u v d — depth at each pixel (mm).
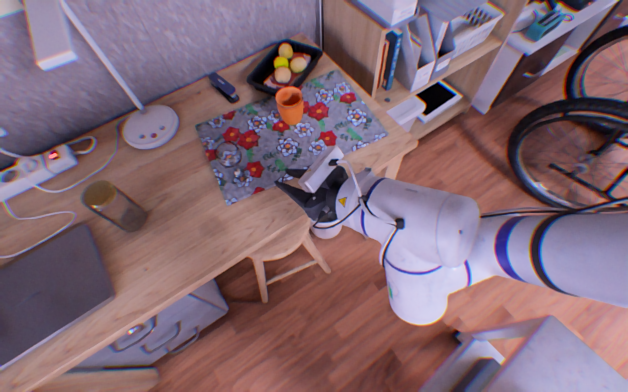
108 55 835
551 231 375
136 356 1097
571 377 674
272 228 765
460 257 409
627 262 283
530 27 1412
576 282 340
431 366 1243
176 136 914
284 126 909
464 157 1696
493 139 1743
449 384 1027
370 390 1214
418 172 1664
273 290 1408
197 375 1263
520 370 684
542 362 689
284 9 1032
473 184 1616
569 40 1954
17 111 811
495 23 1358
